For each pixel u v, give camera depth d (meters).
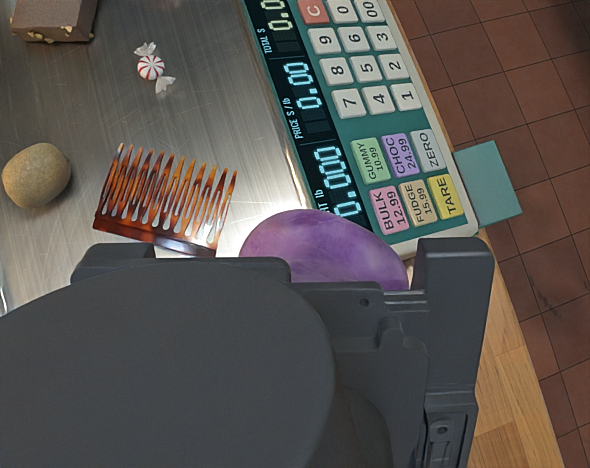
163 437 0.055
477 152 0.561
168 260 0.171
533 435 0.532
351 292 0.159
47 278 0.432
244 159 0.455
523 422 0.534
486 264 0.177
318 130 0.497
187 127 0.458
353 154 0.504
